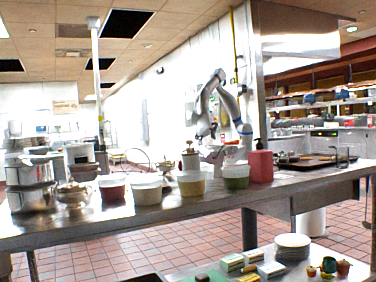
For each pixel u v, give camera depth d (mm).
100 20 3696
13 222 853
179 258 2553
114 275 2300
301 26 3726
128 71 7288
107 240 3092
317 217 2698
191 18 3926
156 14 3680
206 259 2496
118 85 9428
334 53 4022
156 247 2841
